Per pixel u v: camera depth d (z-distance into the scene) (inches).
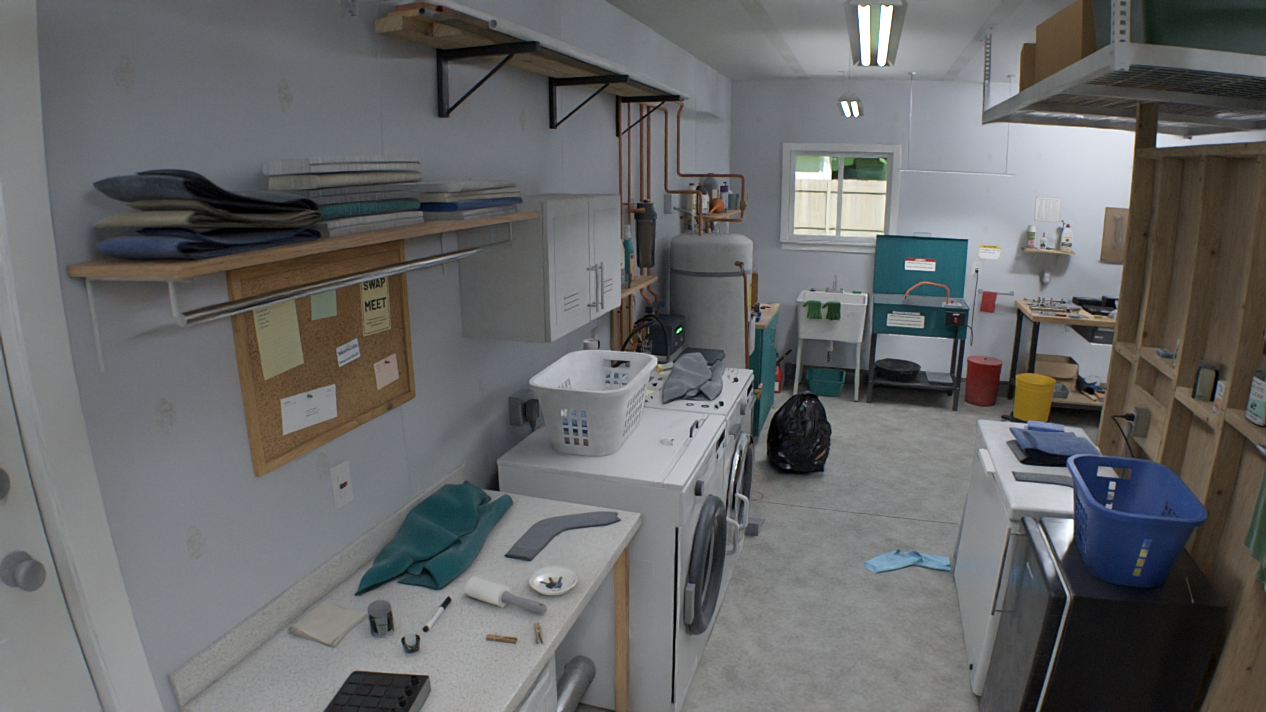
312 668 58.12
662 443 100.88
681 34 163.35
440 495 83.10
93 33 41.41
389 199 61.82
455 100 85.88
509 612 67.30
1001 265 234.27
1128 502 81.23
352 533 74.00
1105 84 89.89
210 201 40.98
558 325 90.59
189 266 38.72
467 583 69.04
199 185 40.75
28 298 39.29
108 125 43.82
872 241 248.15
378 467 77.74
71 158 41.50
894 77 224.63
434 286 85.61
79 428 43.50
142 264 40.16
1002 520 96.00
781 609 126.38
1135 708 70.17
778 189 252.67
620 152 140.04
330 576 69.71
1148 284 100.04
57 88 39.67
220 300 55.45
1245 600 63.22
